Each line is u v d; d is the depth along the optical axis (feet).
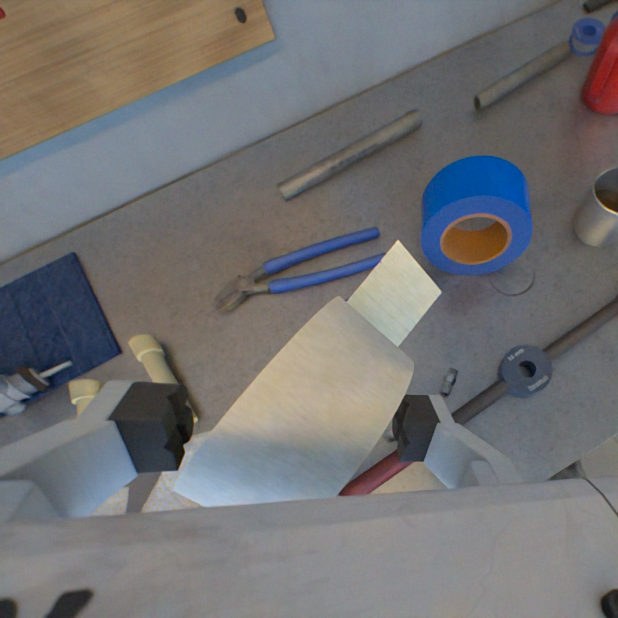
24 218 1.401
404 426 0.331
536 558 0.191
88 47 1.067
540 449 1.315
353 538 0.170
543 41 1.713
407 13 1.493
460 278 1.456
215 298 1.387
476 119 1.619
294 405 0.256
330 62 1.498
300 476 0.267
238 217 1.513
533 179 1.554
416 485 1.288
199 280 1.453
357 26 1.439
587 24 1.670
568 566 0.193
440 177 1.107
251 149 1.584
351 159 1.525
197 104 1.381
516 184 1.083
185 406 0.291
